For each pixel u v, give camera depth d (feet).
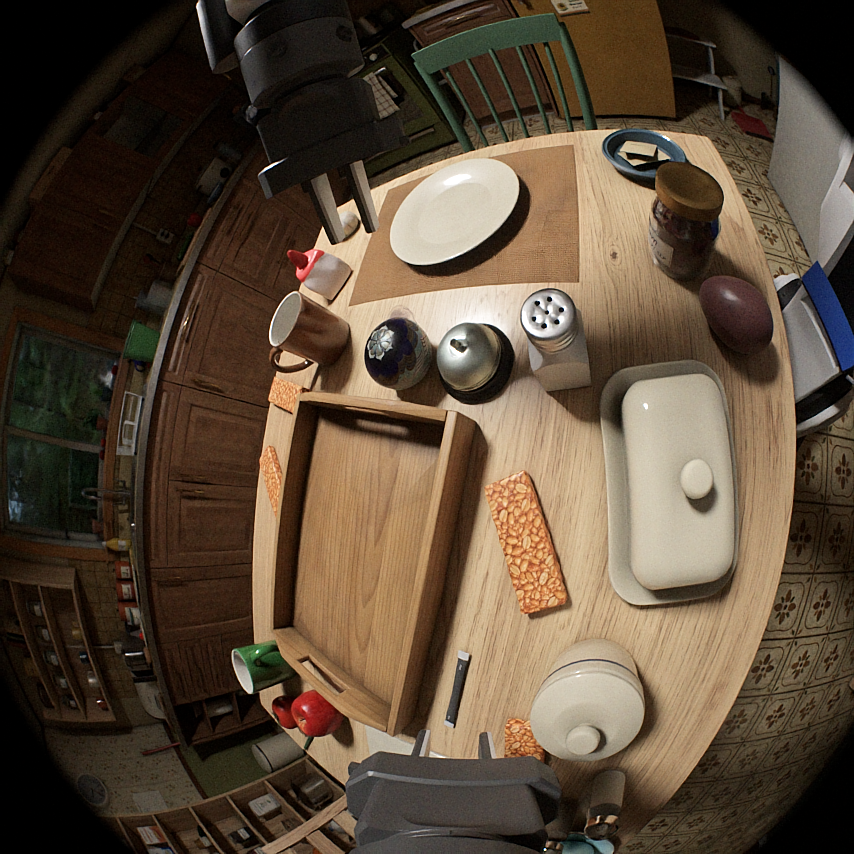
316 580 1.253
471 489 0.981
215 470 4.361
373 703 0.960
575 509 0.813
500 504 0.877
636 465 0.605
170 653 3.178
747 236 0.554
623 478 0.736
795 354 0.614
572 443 0.844
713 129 2.024
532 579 0.798
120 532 3.616
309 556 1.292
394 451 1.117
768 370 0.539
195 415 3.961
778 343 0.515
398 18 2.261
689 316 0.690
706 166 0.611
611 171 0.838
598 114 3.059
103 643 2.644
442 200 1.204
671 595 0.598
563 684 0.543
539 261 0.954
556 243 0.928
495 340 0.923
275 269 4.855
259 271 4.566
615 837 0.396
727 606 0.528
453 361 0.921
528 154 1.036
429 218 1.222
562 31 0.740
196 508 4.033
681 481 0.486
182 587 3.667
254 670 1.095
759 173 1.694
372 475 1.155
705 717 0.454
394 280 1.291
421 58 1.237
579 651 0.660
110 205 1.884
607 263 0.837
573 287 0.891
